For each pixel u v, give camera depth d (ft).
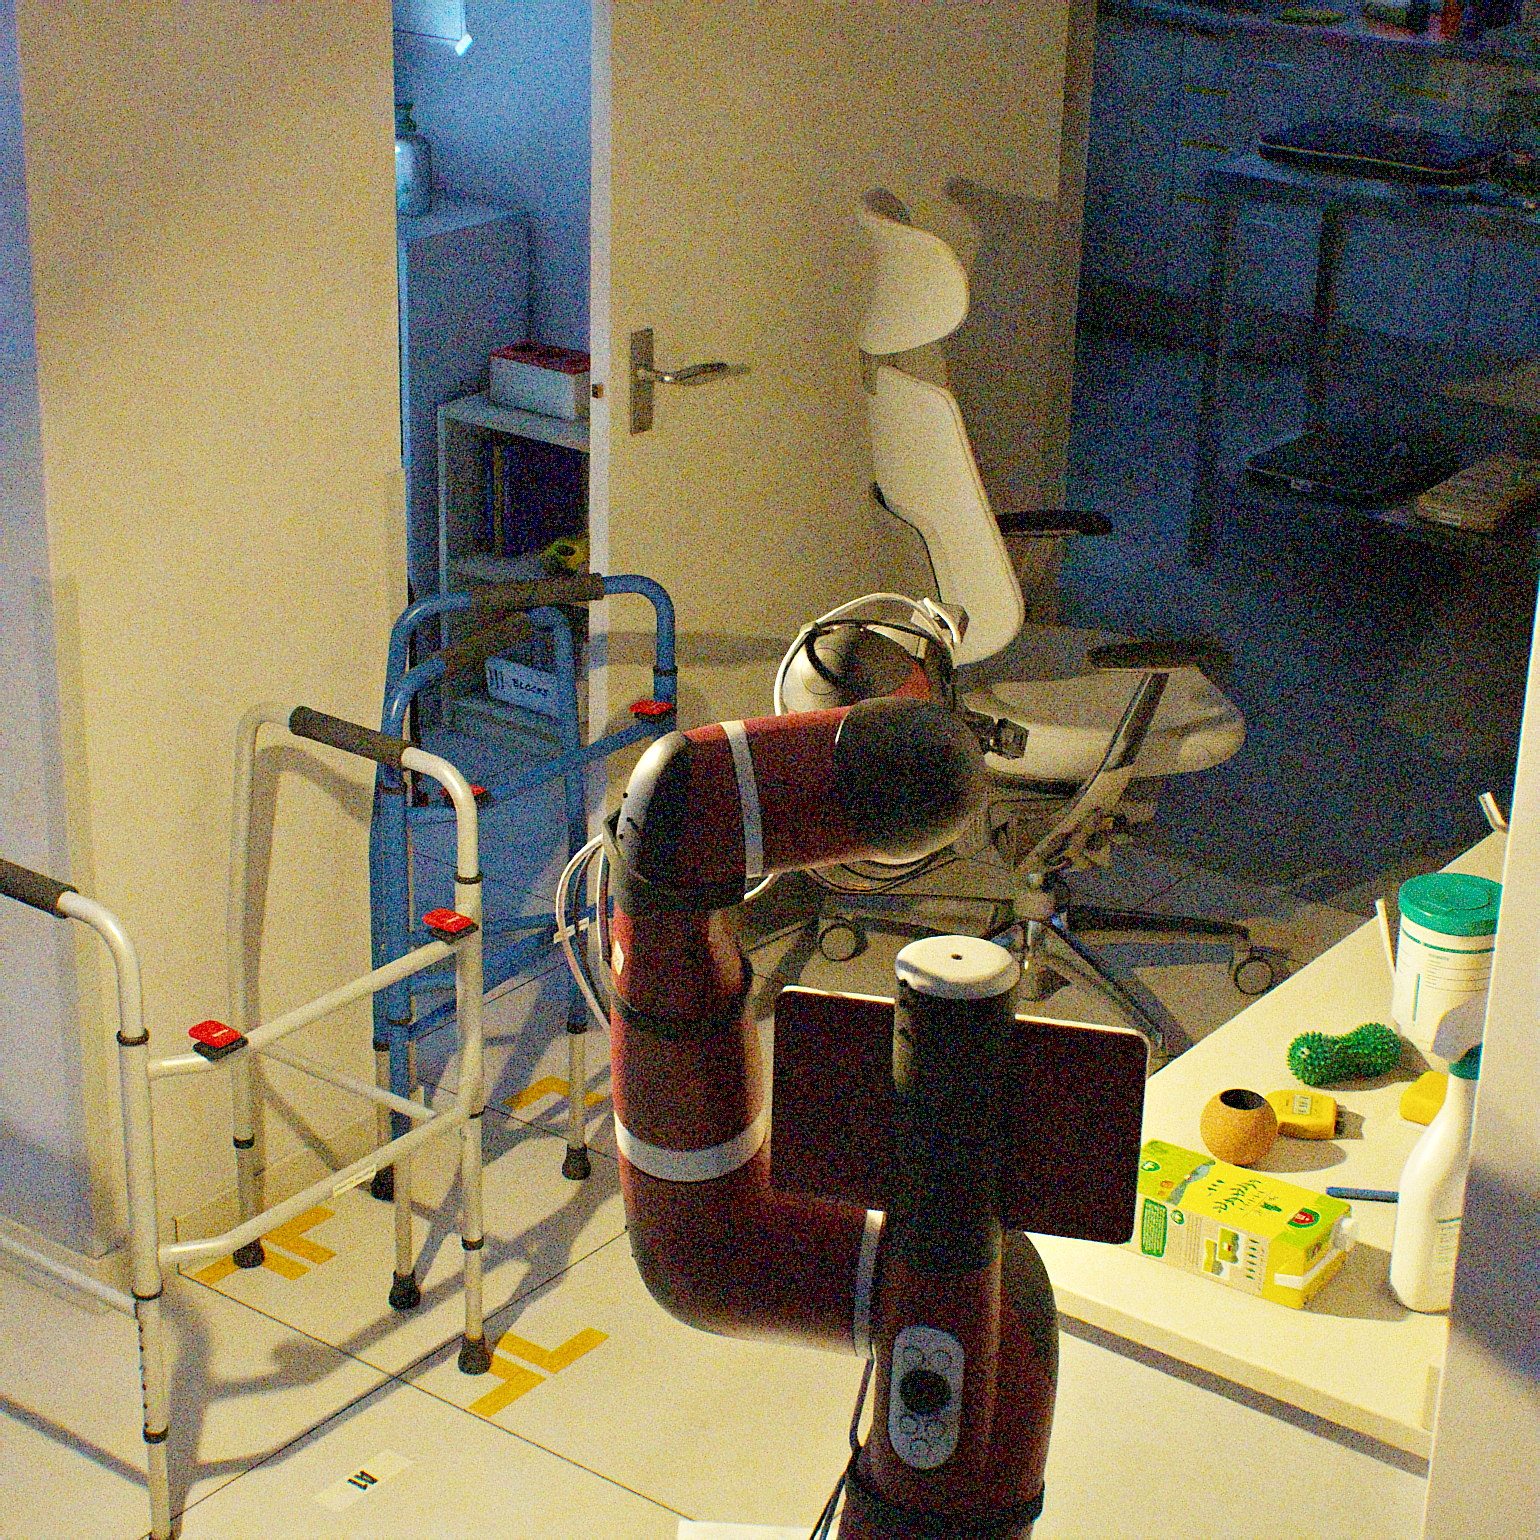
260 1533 12.119
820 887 17.155
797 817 6.724
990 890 17.691
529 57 18.973
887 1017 7.069
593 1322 13.534
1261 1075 10.061
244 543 13.062
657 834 6.736
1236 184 21.726
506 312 19.347
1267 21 26.956
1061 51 16.672
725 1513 12.307
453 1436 12.738
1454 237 26.586
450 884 17.594
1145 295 28.807
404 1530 12.158
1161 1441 8.890
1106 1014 16.320
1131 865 18.051
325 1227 14.198
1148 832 18.489
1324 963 10.821
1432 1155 8.661
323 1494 12.356
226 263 12.584
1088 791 14.897
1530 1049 7.648
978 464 17.144
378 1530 12.154
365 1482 12.435
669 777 6.715
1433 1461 8.180
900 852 6.831
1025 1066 7.027
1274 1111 9.707
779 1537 8.273
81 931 12.853
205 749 13.181
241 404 12.847
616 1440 12.739
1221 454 25.528
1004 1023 6.878
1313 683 20.803
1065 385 17.854
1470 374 27.097
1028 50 16.467
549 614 13.372
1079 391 27.142
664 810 6.717
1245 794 19.049
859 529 16.547
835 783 6.727
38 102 11.623
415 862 17.854
